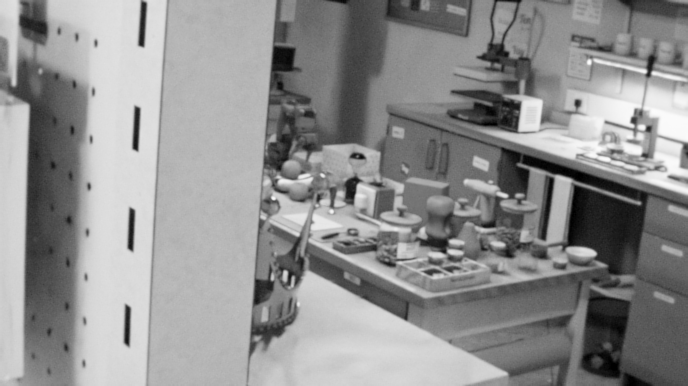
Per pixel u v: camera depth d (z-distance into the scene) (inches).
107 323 22.35
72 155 23.20
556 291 121.24
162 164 20.20
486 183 131.45
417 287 109.49
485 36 233.97
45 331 25.20
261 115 21.27
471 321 113.92
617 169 177.59
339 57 275.20
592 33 210.61
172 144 20.23
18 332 23.19
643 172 176.78
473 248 116.92
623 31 203.93
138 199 20.81
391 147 222.34
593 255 122.11
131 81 20.74
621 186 204.44
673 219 168.72
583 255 124.59
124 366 21.86
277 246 129.21
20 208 22.54
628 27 203.14
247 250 21.84
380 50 262.25
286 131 233.24
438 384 29.87
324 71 280.58
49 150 24.22
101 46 21.72
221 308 21.79
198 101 20.34
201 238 21.11
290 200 138.30
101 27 21.67
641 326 174.97
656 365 172.94
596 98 209.32
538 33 221.83
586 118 202.82
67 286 23.92
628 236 203.86
